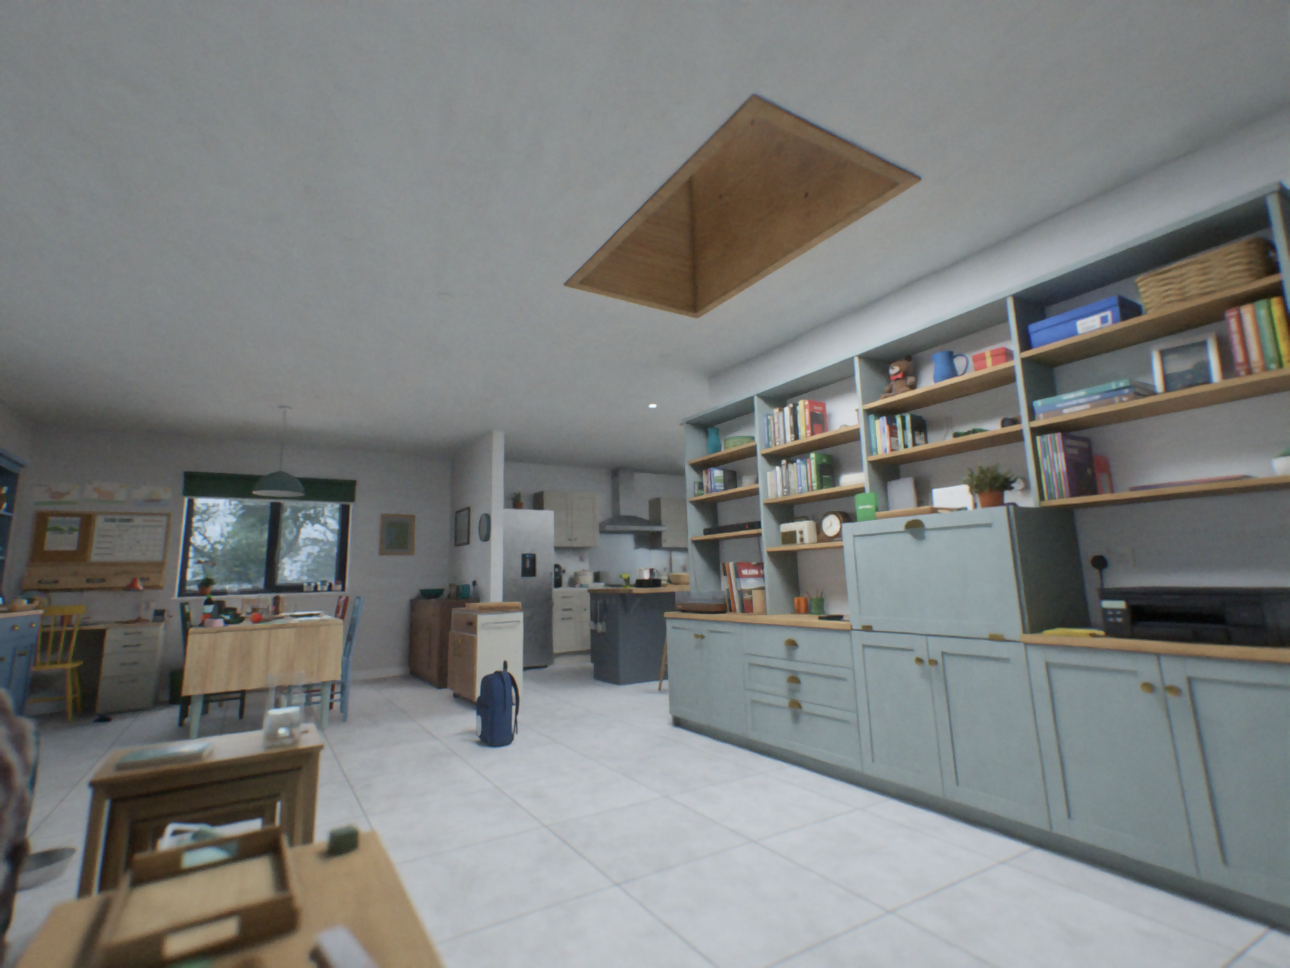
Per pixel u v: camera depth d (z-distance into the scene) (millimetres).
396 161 2337
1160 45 1938
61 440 5885
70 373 4515
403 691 5958
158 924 1108
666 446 7414
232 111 2090
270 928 1060
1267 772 1800
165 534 6152
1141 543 2467
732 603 3899
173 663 6046
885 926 1807
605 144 2268
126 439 6127
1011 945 1715
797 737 3267
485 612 5053
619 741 3885
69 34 1812
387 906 1146
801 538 3700
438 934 1821
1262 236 2066
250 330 3824
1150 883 2049
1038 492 2546
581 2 1722
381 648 6996
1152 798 2009
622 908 1928
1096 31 1877
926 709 2656
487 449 6510
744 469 4485
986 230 2914
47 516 5741
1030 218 2830
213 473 6394
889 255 3109
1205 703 1915
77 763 3845
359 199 2559
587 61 1912
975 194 2636
